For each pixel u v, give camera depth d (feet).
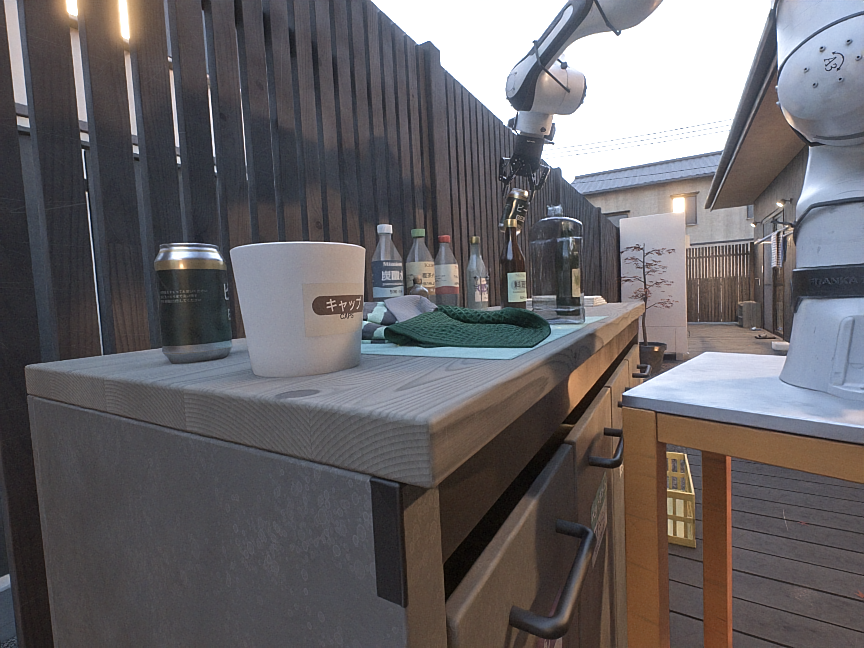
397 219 3.855
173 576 1.060
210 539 0.954
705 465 2.435
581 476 1.823
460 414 0.701
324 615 0.769
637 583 1.631
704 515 2.458
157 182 2.077
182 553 1.027
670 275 16.557
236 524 0.895
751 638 3.577
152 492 1.084
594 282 12.892
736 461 7.094
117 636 1.274
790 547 4.765
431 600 0.736
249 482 0.859
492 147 5.867
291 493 0.792
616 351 2.938
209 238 2.304
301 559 0.792
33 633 1.657
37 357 1.678
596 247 13.246
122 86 1.950
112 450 1.191
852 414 1.242
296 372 1.023
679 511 5.575
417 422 0.628
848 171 1.558
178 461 1.003
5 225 1.603
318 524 0.759
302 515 0.780
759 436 1.316
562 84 2.856
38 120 1.692
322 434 0.736
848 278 1.449
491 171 5.824
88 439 1.274
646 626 1.618
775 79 11.184
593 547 1.308
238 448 0.872
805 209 1.581
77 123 1.802
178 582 1.048
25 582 1.639
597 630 2.113
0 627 5.482
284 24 2.766
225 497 0.910
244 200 2.492
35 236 5.951
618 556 2.842
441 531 0.770
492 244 5.819
